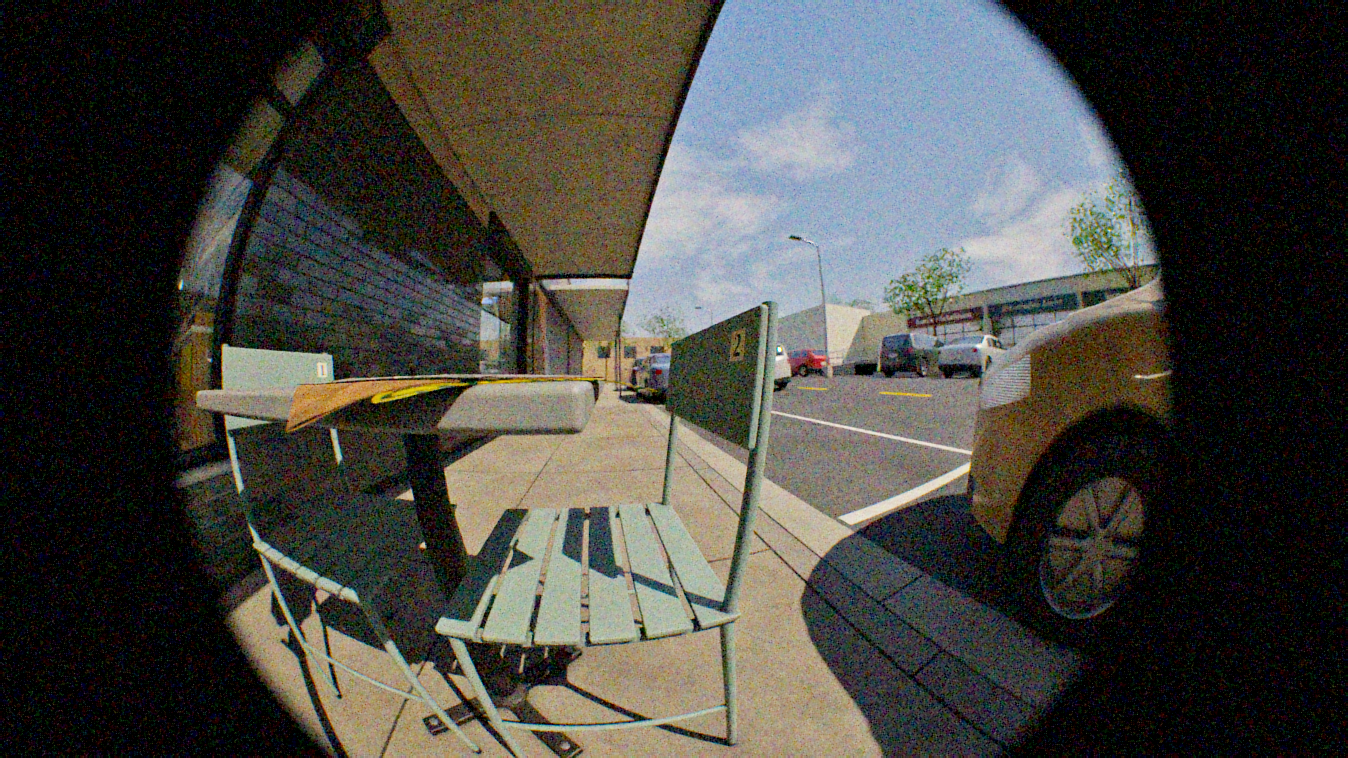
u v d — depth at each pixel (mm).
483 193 2643
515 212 3218
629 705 417
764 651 574
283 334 568
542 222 3603
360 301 1153
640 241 4310
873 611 623
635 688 471
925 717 190
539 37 916
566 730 232
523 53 1018
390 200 1216
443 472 379
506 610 268
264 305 417
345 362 1064
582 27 911
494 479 1902
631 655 585
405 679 288
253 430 369
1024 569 319
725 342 362
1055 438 332
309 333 754
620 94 1599
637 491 1844
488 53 913
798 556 1027
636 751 286
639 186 2977
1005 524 468
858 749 195
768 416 295
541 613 276
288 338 605
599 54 1174
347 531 310
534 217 3433
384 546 318
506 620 251
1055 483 299
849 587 772
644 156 2436
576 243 4426
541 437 3468
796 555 1036
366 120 658
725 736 322
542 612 279
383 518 400
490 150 1972
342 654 223
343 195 770
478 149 1906
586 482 1985
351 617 372
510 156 2138
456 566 361
